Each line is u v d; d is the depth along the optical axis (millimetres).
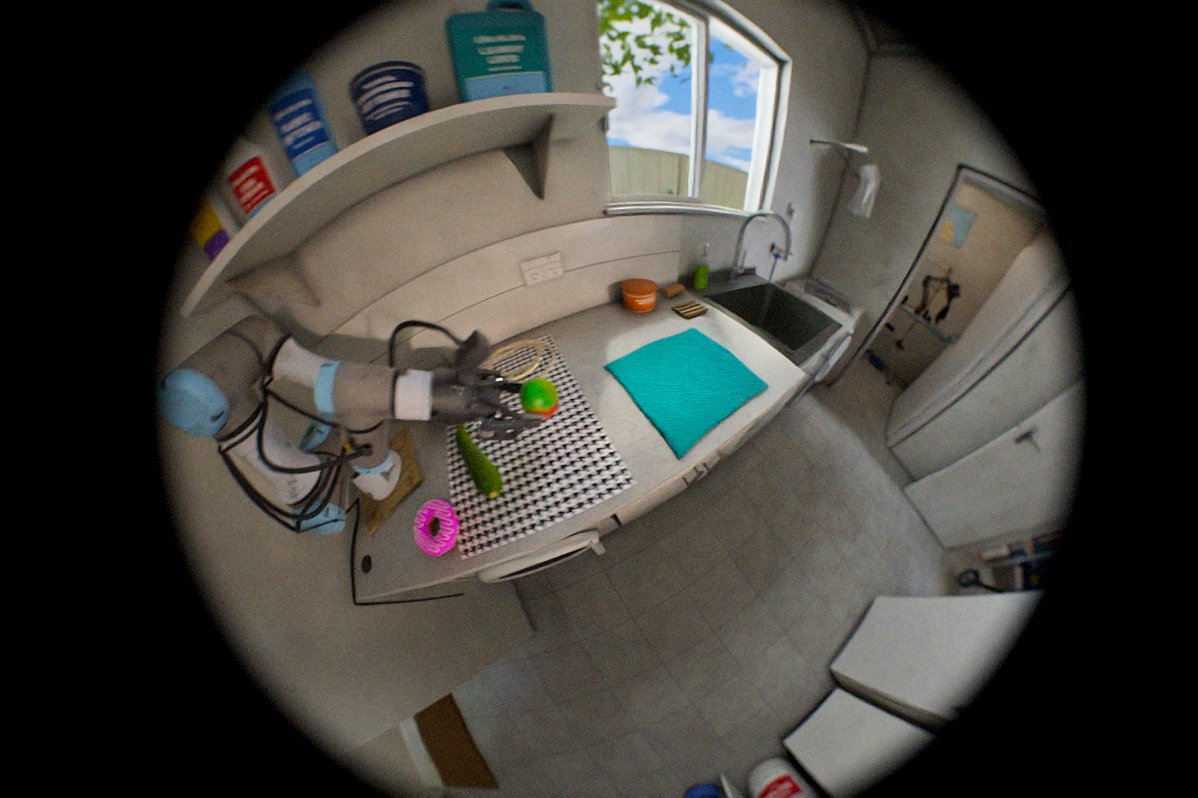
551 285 573
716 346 531
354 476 231
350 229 180
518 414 277
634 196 522
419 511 262
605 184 461
